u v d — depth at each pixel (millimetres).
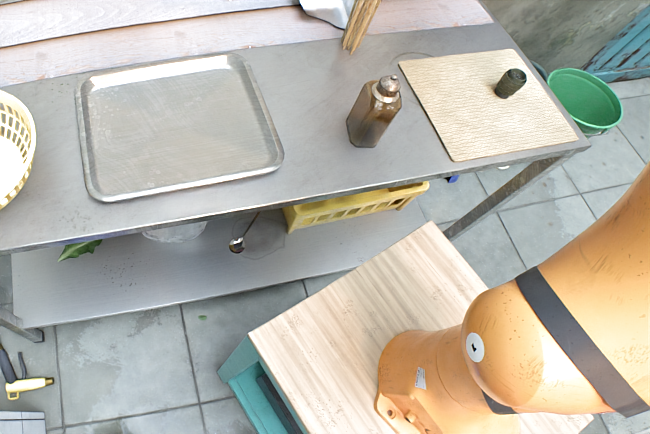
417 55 826
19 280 1207
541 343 278
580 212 1480
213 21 872
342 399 605
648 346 246
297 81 795
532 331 284
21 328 1132
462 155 710
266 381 1025
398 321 655
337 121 752
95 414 1221
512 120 744
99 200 669
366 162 712
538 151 718
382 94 629
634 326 249
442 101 766
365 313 663
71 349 1309
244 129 745
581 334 264
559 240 1431
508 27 1315
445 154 717
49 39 859
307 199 689
